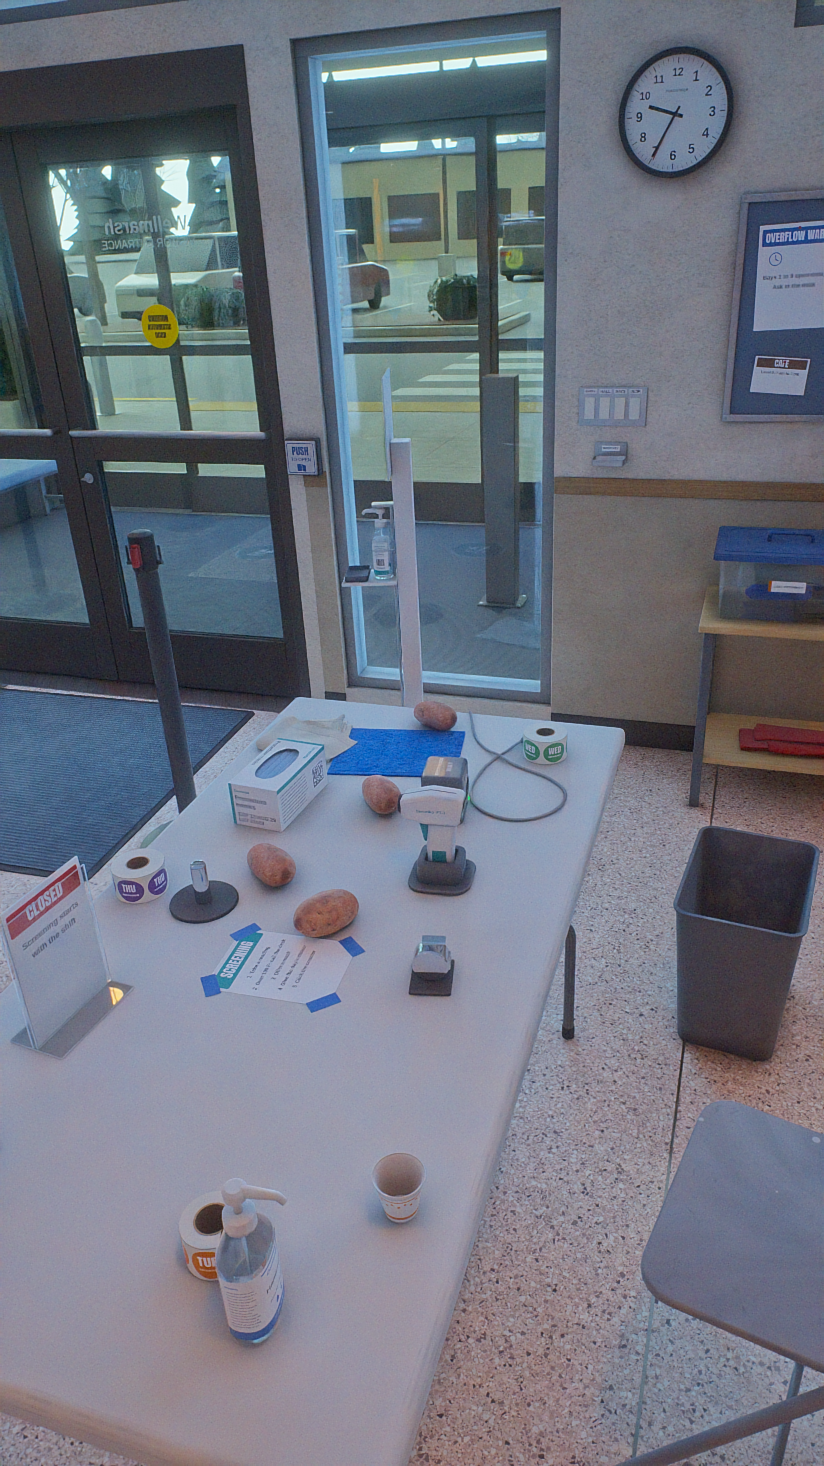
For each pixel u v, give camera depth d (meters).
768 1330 1.243
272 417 3.462
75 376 3.735
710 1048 2.279
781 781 3.324
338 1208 1.098
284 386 3.403
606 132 2.785
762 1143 1.492
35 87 3.209
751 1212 1.390
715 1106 1.558
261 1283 0.933
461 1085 1.247
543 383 3.161
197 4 2.959
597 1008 2.411
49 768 3.635
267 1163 1.156
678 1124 2.093
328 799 1.890
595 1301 1.759
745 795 3.255
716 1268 1.319
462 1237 1.062
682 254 2.861
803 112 2.628
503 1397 1.623
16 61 3.195
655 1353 1.674
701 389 3.004
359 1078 1.265
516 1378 1.649
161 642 2.800
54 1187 1.140
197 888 1.588
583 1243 1.860
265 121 3.045
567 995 2.269
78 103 3.190
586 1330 1.714
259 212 3.168
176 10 2.984
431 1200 1.102
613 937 2.645
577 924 2.701
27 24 3.133
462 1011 1.364
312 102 3.009
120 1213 1.105
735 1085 2.179
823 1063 2.223
